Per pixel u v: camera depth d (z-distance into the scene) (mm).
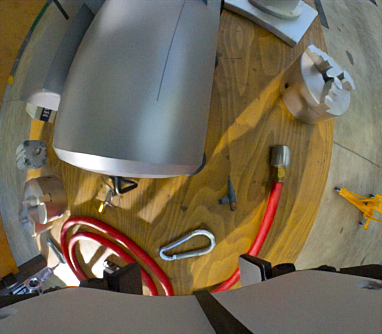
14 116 1428
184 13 50
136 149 51
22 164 156
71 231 213
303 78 106
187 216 182
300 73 108
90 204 201
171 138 59
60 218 216
